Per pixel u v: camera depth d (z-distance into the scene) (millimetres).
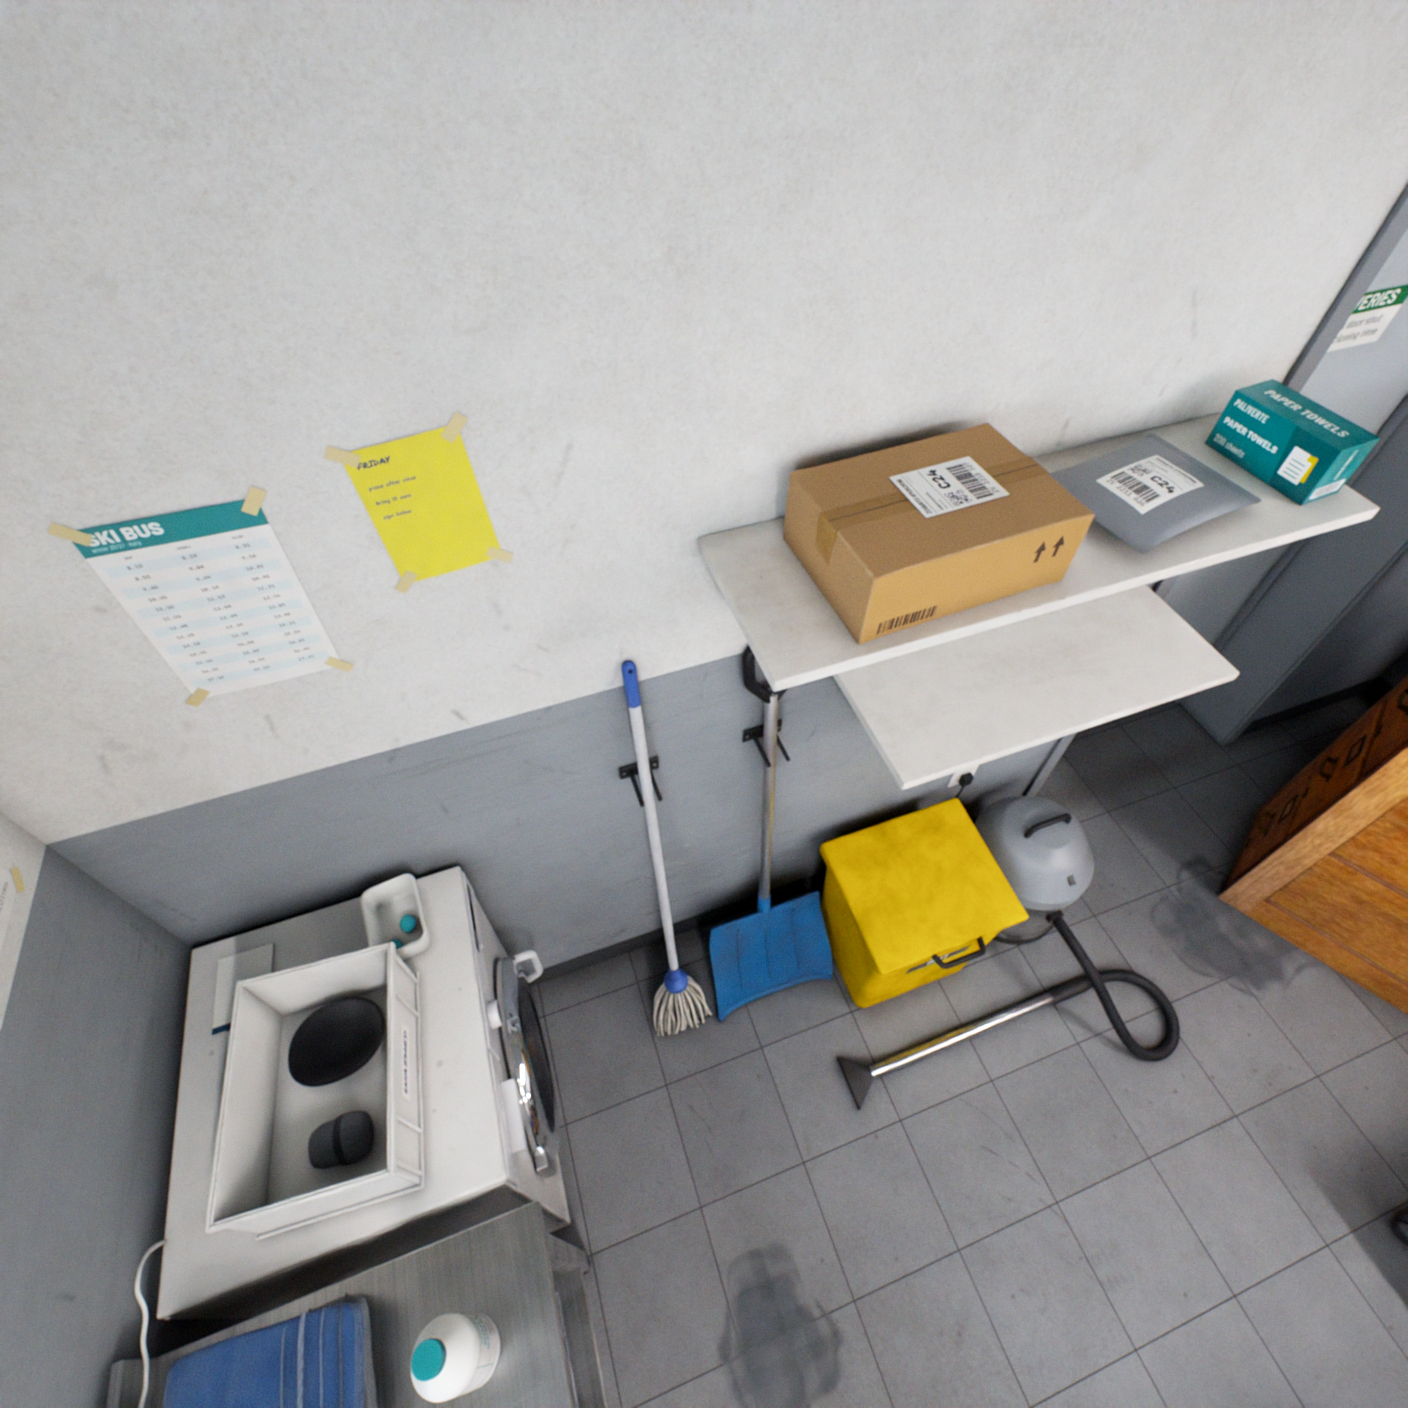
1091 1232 1860
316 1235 1180
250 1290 1186
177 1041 1383
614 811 1684
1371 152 1071
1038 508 1008
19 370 720
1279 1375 1689
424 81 667
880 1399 1672
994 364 1120
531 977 1898
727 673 1452
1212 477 1191
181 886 1363
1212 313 1194
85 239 667
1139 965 2277
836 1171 1948
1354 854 2019
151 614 950
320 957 1463
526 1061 1532
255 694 1101
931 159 867
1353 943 2177
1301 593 2367
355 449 886
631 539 1128
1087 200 974
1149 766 2737
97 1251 1065
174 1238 1180
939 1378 1693
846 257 919
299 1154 1247
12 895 1080
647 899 2086
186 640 995
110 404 767
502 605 1137
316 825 1366
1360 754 2009
